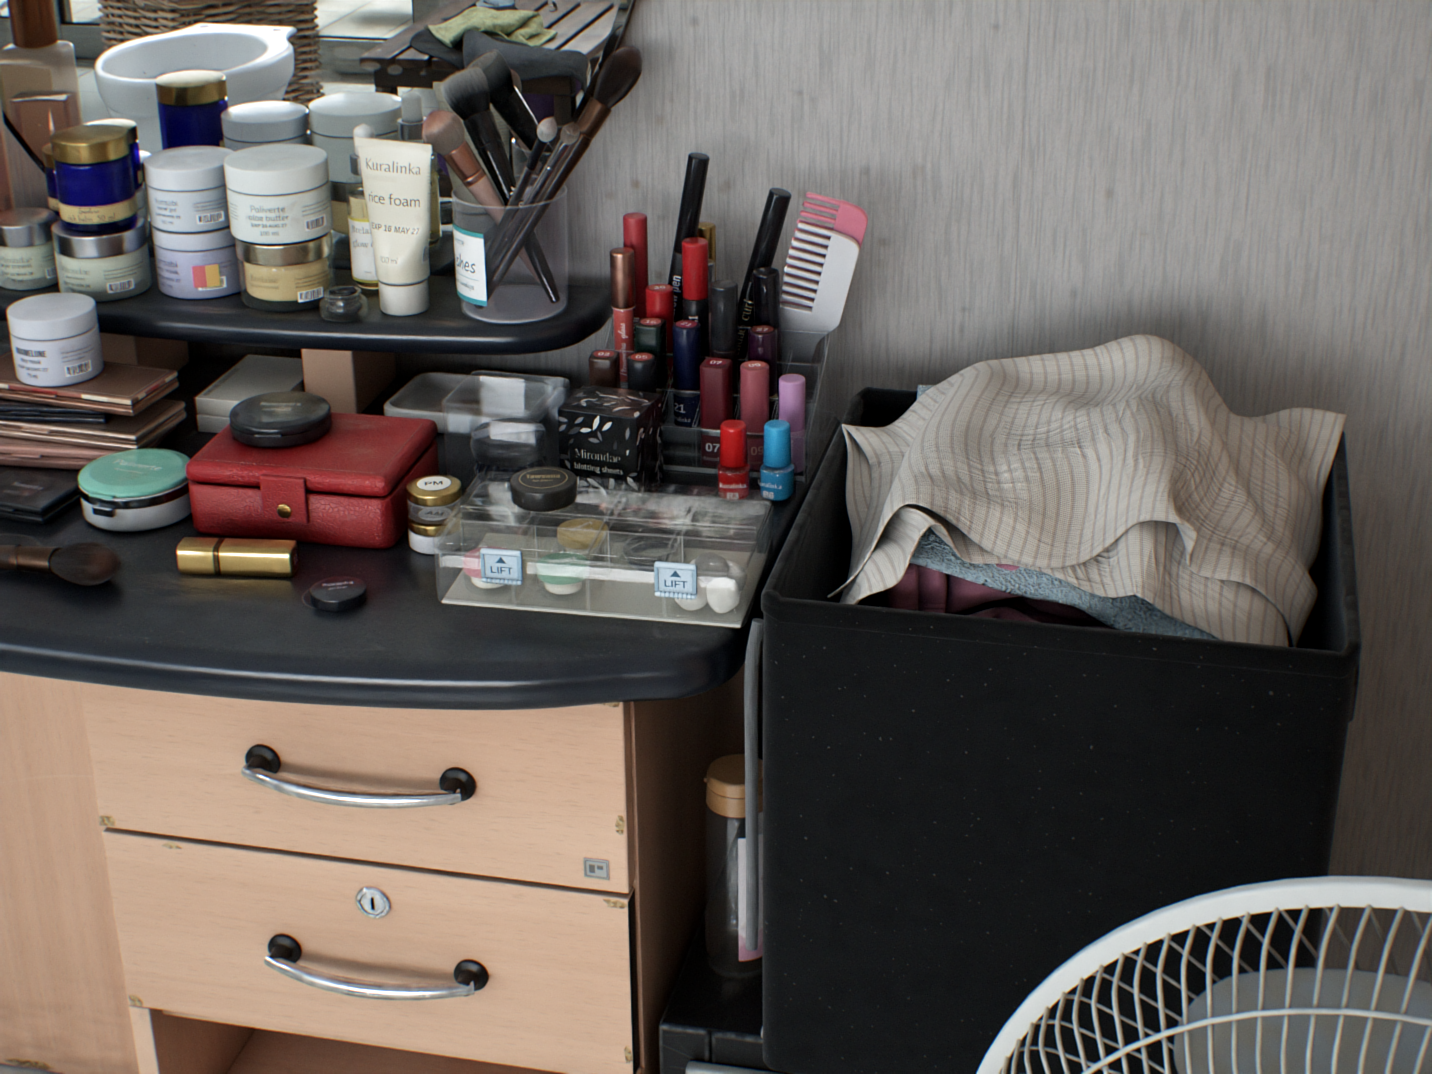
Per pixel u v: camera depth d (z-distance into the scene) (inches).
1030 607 50.57
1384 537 62.00
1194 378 53.85
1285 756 47.24
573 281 64.26
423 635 50.77
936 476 50.47
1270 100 57.58
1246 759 47.48
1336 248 58.84
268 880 55.53
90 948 77.29
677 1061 56.16
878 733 49.27
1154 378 54.00
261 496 54.85
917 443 52.58
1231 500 50.90
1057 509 49.72
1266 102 57.63
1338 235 58.68
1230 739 47.37
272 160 60.04
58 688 72.66
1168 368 54.23
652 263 63.46
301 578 53.50
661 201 62.59
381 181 59.58
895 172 60.70
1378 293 59.10
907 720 48.96
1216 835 48.44
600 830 52.55
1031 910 50.35
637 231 59.89
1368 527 61.98
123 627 51.24
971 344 62.33
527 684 49.41
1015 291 61.38
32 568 53.37
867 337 62.95
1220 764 47.68
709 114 61.18
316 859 54.94
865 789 49.97
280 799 54.33
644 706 52.69
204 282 61.80
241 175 59.47
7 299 62.64
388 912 55.02
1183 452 50.51
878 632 48.19
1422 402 60.10
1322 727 46.76
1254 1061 35.17
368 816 53.94
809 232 57.67
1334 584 52.00
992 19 58.32
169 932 57.03
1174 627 48.82
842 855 50.87
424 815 53.54
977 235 60.94
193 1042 61.47
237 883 55.80
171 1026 59.96
